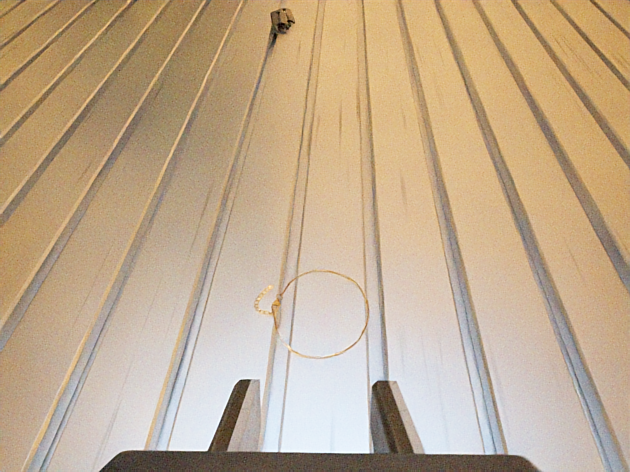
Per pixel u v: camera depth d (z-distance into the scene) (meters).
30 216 0.316
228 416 0.141
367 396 0.223
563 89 0.434
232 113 0.409
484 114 0.406
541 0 0.601
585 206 0.330
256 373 0.232
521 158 0.358
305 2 0.605
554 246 0.291
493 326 0.250
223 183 0.340
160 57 0.492
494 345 0.242
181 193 0.332
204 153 0.367
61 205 0.324
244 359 0.237
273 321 0.254
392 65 0.473
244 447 0.133
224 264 0.284
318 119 0.401
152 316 0.257
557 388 0.225
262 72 0.486
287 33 0.534
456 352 0.239
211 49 0.505
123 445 0.208
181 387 0.240
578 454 0.203
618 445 0.206
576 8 0.580
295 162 0.357
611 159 0.356
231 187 0.355
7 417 0.217
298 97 0.428
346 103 0.420
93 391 0.226
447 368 0.233
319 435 0.210
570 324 0.251
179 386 0.240
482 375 0.237
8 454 0.205
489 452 0.216
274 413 0.230
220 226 0.325
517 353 0.238
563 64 0.474
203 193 0.332
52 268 0.283
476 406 0.231
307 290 0.269
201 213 0.317
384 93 0.432
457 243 0.295
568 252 0.288
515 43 0.508
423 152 0.365
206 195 0.330
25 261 0.287
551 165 0.351
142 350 0.242
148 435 0.211
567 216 0.311
